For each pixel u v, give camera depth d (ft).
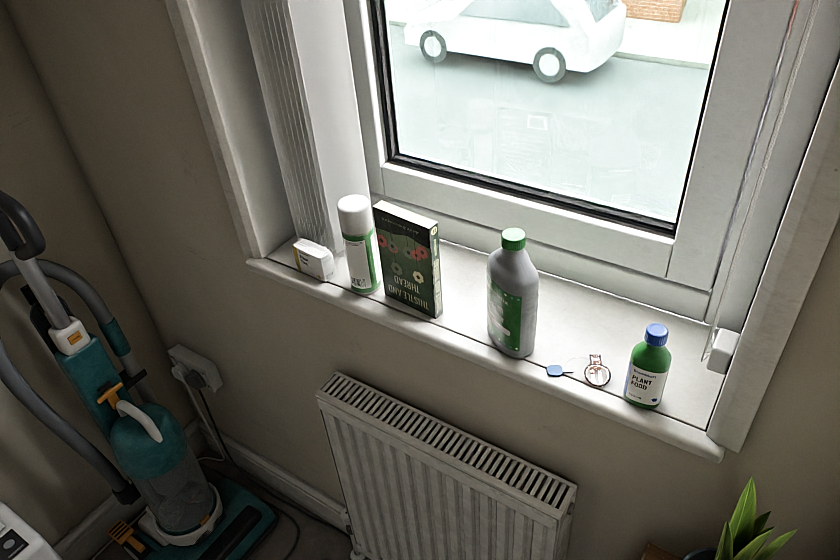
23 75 4.099
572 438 3.222
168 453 4.698
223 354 5.126
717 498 2.882
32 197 4.386
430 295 3.243
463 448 3.533
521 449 3.534
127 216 4.640
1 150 4.126
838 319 2.077
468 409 3.599
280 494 6.145
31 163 4.311
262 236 3.802
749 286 2.912
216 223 3.977
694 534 3.120
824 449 2.403
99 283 5.034
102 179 4.518
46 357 4.844
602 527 3.531
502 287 2.837
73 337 4.307
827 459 2.421
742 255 2.844
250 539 5.629
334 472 5.255
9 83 4.044
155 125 3.715
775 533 2.805
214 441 6.399
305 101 3.167
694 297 3.111
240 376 5.193
